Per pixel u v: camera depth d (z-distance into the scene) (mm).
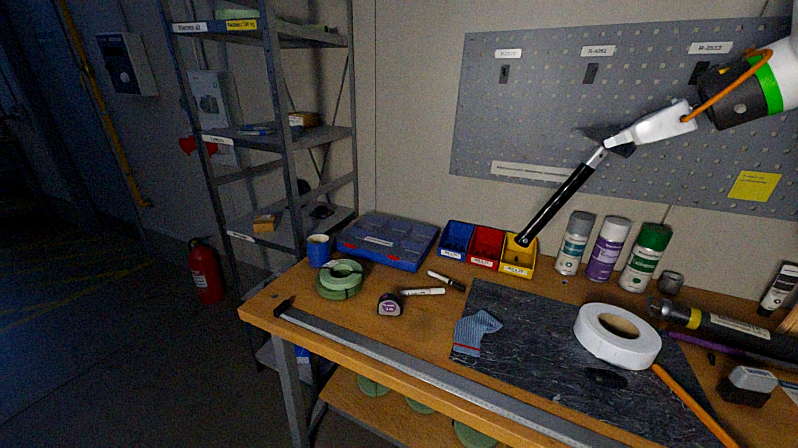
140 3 1477
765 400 573
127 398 1429
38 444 1246
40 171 2871
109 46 1561
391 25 1015
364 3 1026
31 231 2875
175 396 1440
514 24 871
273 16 757
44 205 3049
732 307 849
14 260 2437
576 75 840
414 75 1044
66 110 2374
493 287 899
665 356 689
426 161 1148
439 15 943
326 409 1390
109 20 1622
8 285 2156
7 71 2368
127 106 1859
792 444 525
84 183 2758
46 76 2303
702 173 808
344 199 1400
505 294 871
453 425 1159
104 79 1851
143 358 1628
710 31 707
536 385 615
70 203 2863
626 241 962
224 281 2198
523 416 558
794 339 674
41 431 1292
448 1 919
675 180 837
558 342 716
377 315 786
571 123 887
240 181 1678
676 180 836
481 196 1107
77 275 2276
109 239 2769
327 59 1164
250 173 1276
